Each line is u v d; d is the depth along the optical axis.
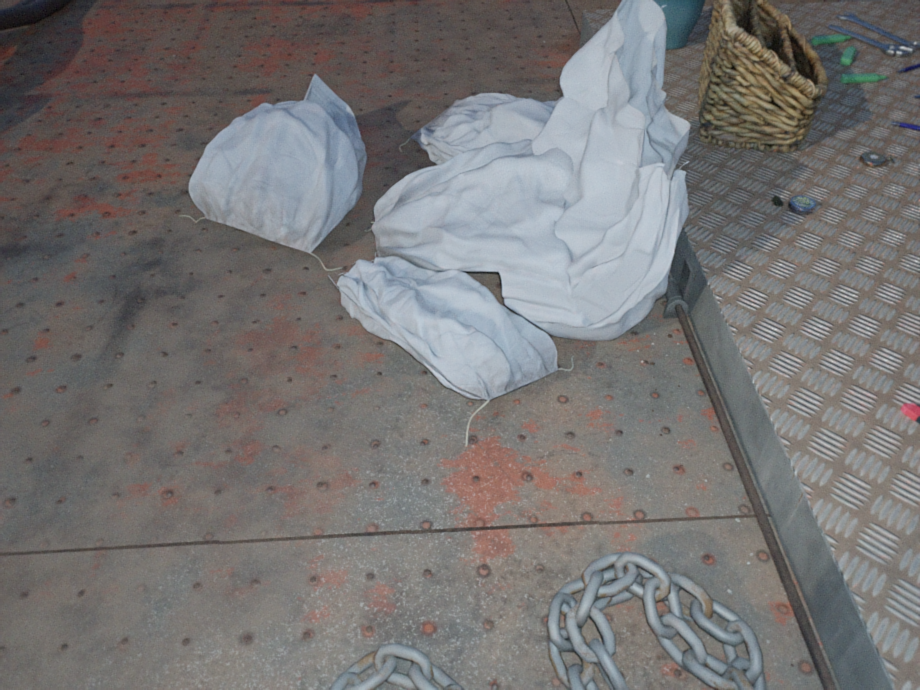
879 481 0.995
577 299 1.283
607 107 1.312
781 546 1.074
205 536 1.098
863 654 0.862
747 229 1.414
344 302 1.409
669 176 1.246
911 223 1.422
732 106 1.561
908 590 0.883
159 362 1.361
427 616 1.004
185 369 1.347
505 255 1.301
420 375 1.330
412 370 1.339
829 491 0.985
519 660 0.960
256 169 1.579
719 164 1.585
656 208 1.154
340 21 2.543
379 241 1.522
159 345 1.394
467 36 2.437
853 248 1.367
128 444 1.224
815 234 1.400
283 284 1.520
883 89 1.831
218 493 1.150
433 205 1.447
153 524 1.113
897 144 1.638
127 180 1.818
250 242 1.626
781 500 1.055
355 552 1.075
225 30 2.498
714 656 0.944
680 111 1.761
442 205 1.441
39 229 1.671
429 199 1.452
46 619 1.007
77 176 1.833
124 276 1.545
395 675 0.932
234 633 0.990
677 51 2.009
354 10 2.615
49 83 2.216
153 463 1.195
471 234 1.359
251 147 1.609
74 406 1.286
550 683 0.939
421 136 1.867
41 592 1.036
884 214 1.444
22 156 1.907
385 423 1.250
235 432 1.240
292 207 1.580
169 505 1.137
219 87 2.183
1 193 1.781
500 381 1.210
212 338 1.406
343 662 0.961
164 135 1.979
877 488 0.987
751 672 0.913
